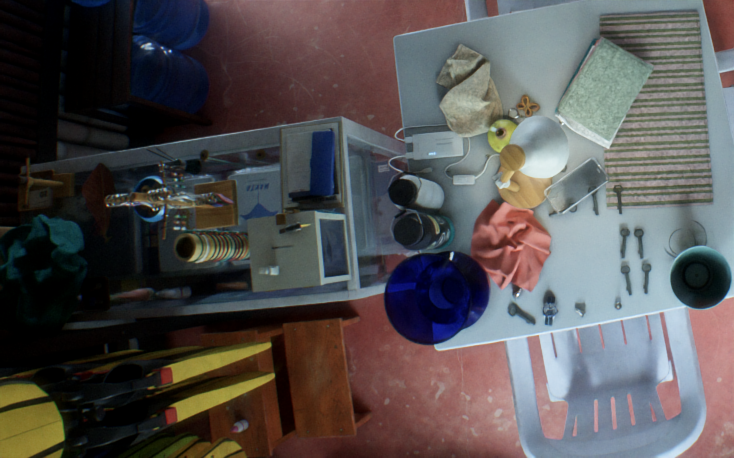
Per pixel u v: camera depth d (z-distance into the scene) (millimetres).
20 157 1823
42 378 1234
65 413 1063
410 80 1882
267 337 2100
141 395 1188
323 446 2310
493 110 1837
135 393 1169
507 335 1726
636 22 1908
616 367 2006
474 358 2386
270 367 2073
